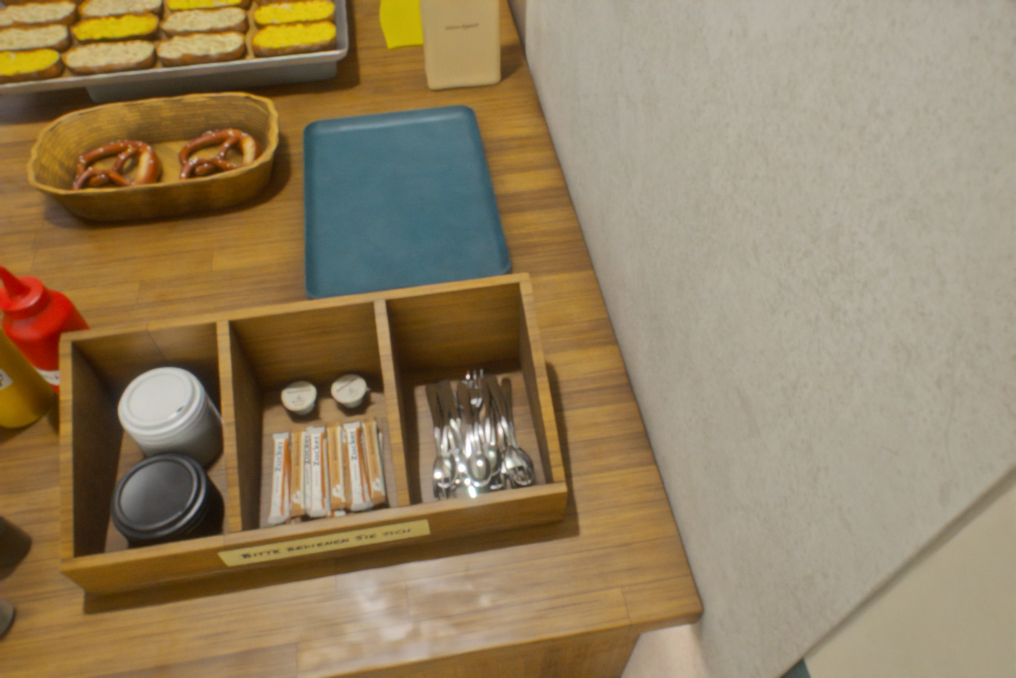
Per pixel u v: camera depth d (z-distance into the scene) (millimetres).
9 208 1092
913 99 337
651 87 684
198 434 791
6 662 713
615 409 877
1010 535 320
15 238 1055
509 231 1054
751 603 614
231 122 1161
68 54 1183
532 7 1194
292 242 1045
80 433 749
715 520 673
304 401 845
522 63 1301
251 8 1299
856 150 385
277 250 1036
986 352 314
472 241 1024
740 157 521
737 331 567
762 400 539
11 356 814
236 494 725
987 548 335
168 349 791
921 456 366
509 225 1062
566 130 1068
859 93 376
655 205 719
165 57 1171
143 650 719
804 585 513
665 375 761
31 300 744
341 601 745
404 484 736
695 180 609
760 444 553
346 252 1014
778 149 466
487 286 796
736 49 504
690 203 627
